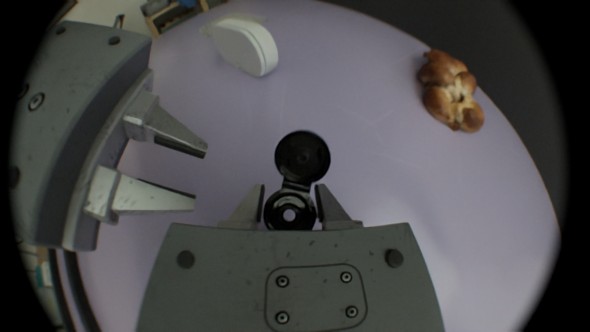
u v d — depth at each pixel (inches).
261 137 8.46
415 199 6.68
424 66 8.15
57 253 5.62
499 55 5.49
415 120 8.39
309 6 17.38
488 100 9.34
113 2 14.36
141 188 1.98
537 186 4.95
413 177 7.09
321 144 3.78
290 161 4.05
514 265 3.62
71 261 5.02
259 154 8.09
